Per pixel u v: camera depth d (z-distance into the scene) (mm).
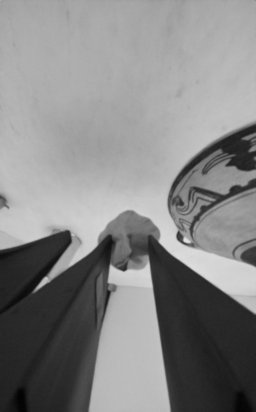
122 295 657
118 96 109
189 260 301
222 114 103
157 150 135
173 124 115
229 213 101
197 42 81
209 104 100
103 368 486
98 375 480
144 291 598
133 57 91
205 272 330
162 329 53
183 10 74
